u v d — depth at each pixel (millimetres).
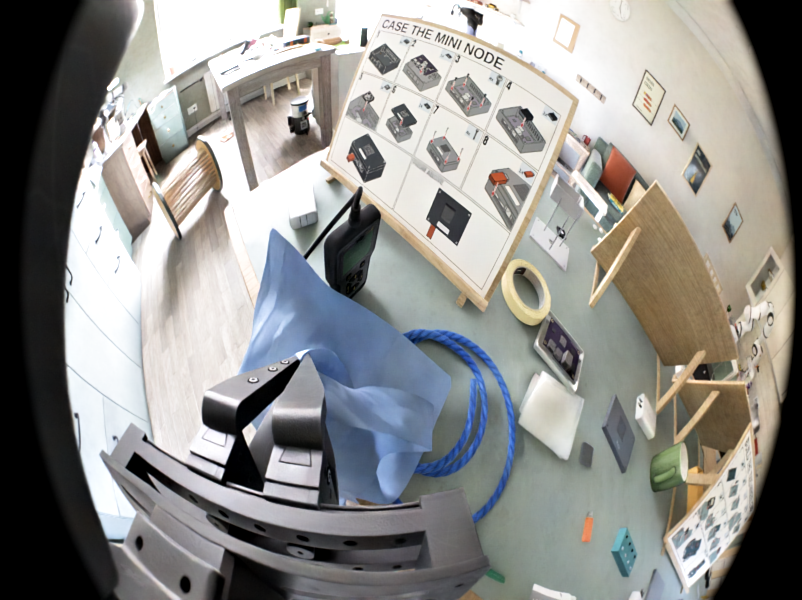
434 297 368
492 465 251
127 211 880
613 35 1158
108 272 474
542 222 528
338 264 242
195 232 1229
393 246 407
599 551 164
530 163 287
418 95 354
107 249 481
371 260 385
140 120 1129
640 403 281
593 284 455
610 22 1099
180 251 1124
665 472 169
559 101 246
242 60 1203
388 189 409
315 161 510
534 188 290
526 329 363
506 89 283
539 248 479
